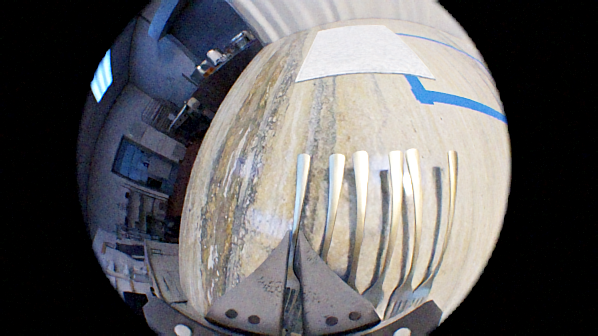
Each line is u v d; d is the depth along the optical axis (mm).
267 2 304
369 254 92
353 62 191
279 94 249
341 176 112
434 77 99
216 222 197
